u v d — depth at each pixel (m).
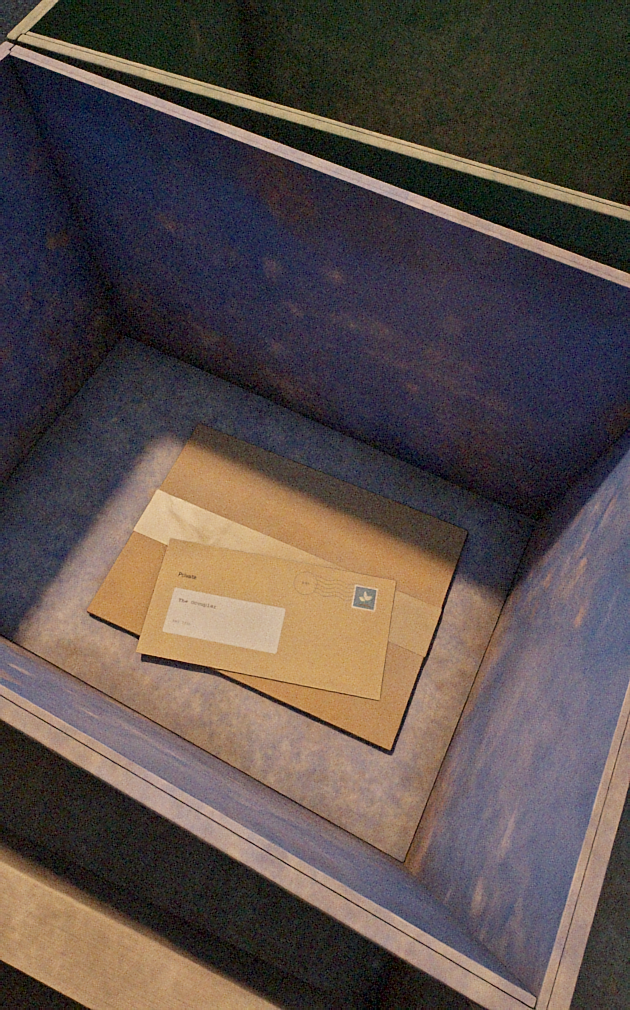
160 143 0.414
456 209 0.401
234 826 0.229
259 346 0.571
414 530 0.585
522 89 0.640
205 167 0.414
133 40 0.526
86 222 0.533
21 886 0.319
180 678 0.533
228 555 0.568
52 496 0.599
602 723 0.260
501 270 0.371
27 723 0.241
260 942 0.462
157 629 0.539
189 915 0.468
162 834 0.490
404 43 0.645
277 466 0.609
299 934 0.465
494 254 0.364
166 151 0.418
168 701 0.525
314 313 0.491
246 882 0.478
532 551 0.555
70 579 0.566
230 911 0.470
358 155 0.394
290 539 0.579
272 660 0.531
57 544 0.579
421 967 0.213
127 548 0.571
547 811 0.272
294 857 0.225
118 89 0.398
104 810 0.495
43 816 0.493
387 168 0.394
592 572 0.364
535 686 0.369
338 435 0.635
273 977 0.338
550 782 0.283
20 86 0.429
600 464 0.463
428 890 0.378
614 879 0.485
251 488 0.599
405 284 0.418
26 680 0.308
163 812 0.230
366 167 0.399
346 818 0.492
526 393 0.453
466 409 0.504
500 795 0.340
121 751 0.245
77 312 0.592
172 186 0.444
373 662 0.533
